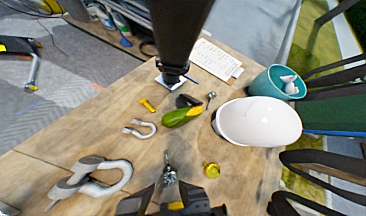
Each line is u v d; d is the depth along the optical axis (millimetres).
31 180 174
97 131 224
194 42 100
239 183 266
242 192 260
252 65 479
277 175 304
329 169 912
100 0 851
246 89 406
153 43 1298
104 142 221
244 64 459
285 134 170
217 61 415
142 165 224
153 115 270
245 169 284
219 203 237
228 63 430
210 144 283
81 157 202
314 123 1138
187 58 141
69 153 199
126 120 248
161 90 303
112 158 214
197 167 253
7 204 159
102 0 877
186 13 67
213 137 293
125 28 1131
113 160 214
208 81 367
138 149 233
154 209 203
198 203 117
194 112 250
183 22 75
